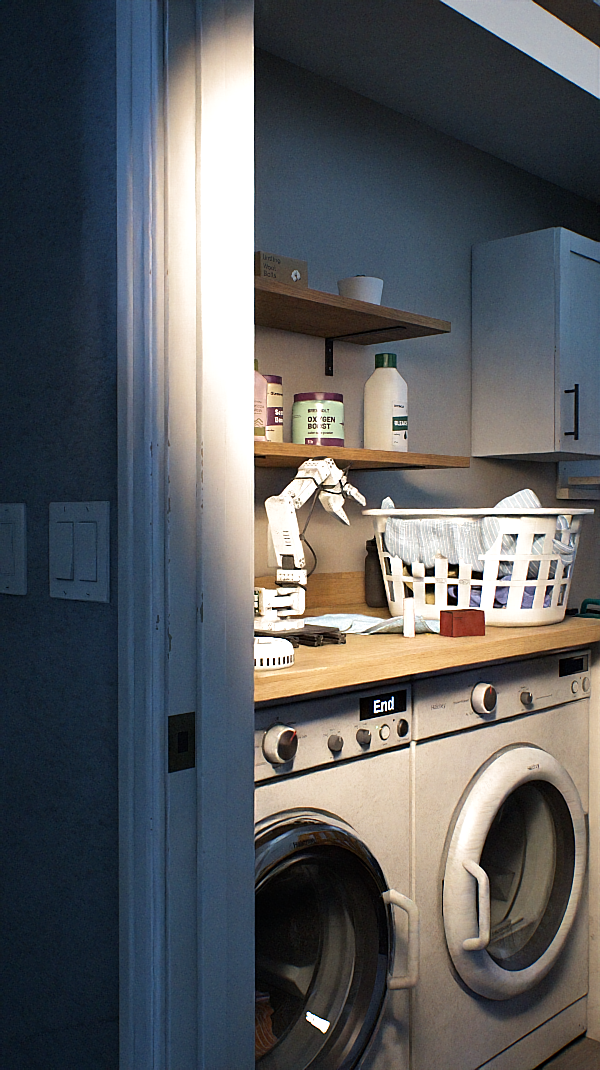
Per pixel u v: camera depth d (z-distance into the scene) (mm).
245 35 1154
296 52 2655
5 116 1295
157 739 1080
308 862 1696
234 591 1149
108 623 1155
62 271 1211
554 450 3123
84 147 1178
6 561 1290
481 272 3293
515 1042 2227
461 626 2068
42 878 1253
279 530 2003
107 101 1147
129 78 1097
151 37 1075
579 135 3231
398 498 3057
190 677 1103
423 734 1959
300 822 1677
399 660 1787
